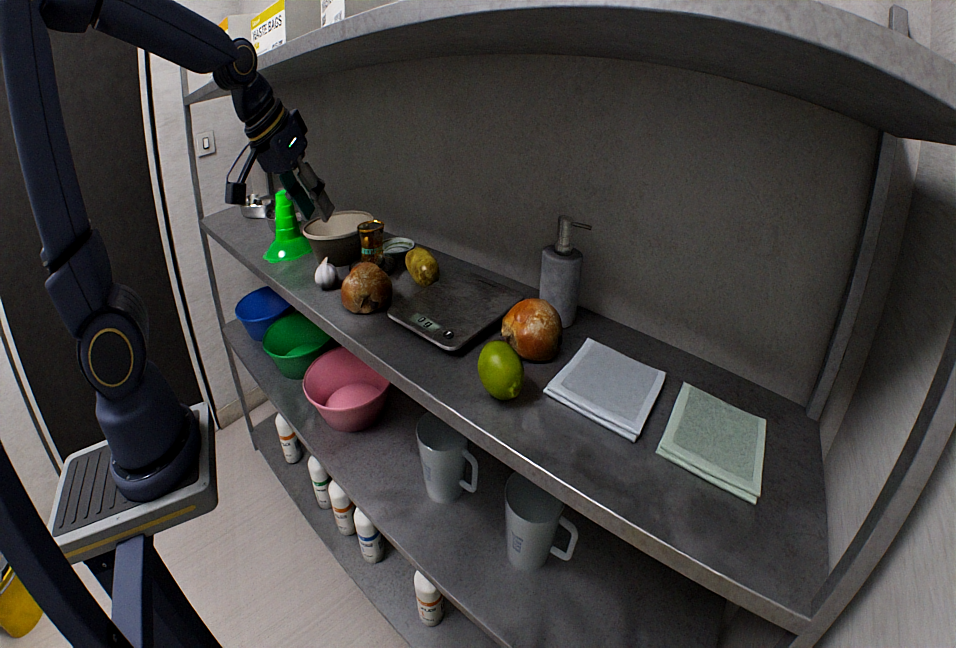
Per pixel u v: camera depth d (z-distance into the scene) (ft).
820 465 1.320
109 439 0.963
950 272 0.670
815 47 0.531
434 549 2.586
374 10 1.246
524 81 2.194
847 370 1.438
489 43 1.706
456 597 2.311
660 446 1.452
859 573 0.688
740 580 0.993
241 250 3.187
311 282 2.631
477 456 3.296
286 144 1.531
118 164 3.617
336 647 3.558
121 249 3.950
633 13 0.784
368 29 1.296
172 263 4.683
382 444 3.357
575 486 1.347
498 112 2.381
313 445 3.284
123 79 3.318
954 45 0.524
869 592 0.771
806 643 0.841
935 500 0.564
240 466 5.394
